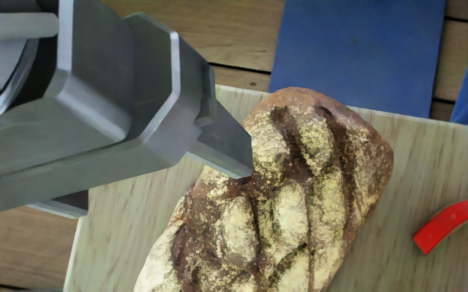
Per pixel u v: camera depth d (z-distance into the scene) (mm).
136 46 298
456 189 514
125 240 523
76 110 264
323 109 443
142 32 300
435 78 1401
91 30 275
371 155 435
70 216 388
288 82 1411
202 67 305
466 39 1409
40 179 305
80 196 387
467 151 517
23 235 1402
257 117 439
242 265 412
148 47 296
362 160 433
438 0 1416
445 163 517
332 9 1429
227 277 417
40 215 1407
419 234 501
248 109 532
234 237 411
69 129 275
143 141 283
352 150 433
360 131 435
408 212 513
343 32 1420
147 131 283
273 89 1411
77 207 383
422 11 1415
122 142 285
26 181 306
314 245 427
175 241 423
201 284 418
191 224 426
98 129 276
